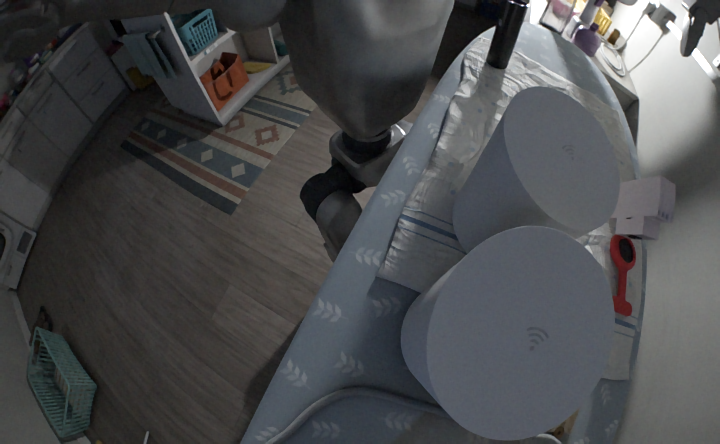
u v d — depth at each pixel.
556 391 0.097
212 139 1.412
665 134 0.372
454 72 0.357
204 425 0.868
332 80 0.263
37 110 0.763
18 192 0.801
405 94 0.344
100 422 0.744
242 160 1.357
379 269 0.242
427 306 0.126
